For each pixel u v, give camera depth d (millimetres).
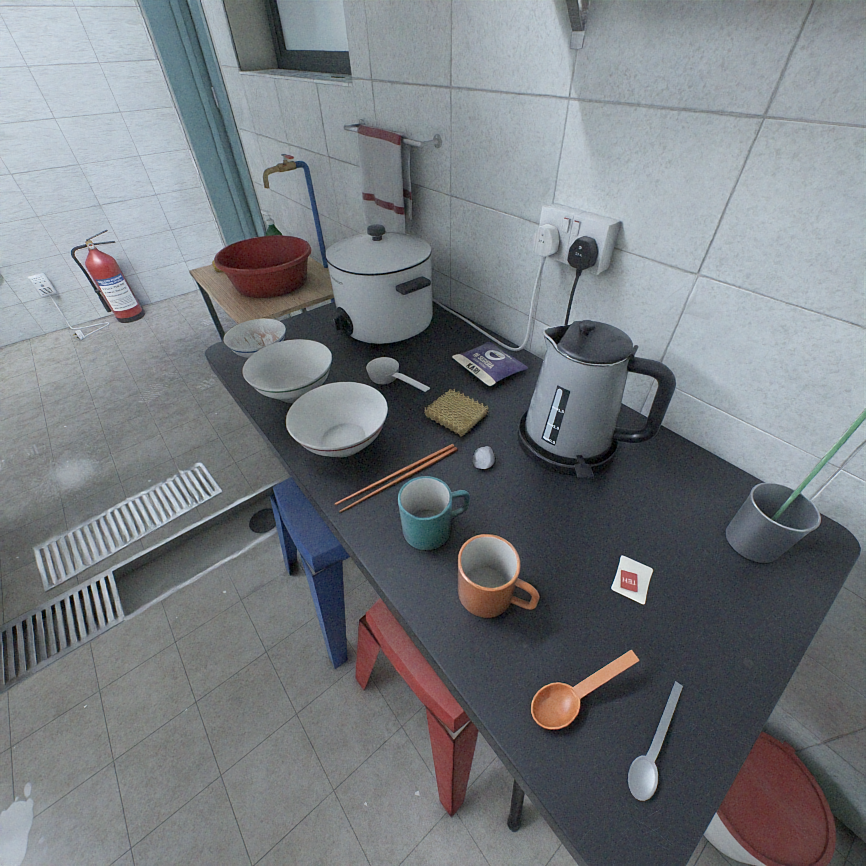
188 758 1050
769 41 497
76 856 928
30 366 2328
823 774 922
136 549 1482
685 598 571
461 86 852
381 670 1186
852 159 487
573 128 717
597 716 475
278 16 1515
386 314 970
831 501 666
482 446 786
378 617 848
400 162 1007
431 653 527
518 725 471
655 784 427
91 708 1133
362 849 927
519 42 723
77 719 1115
